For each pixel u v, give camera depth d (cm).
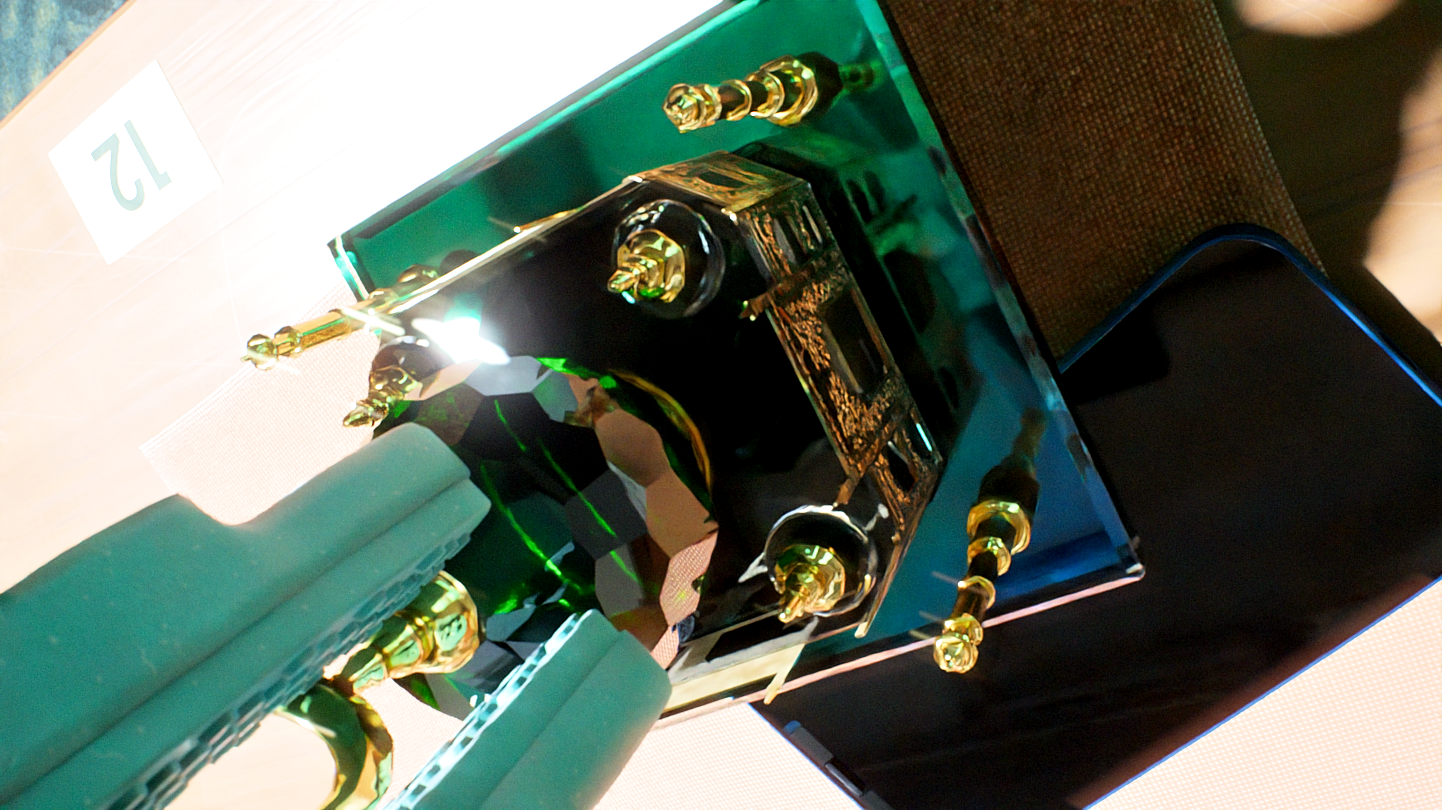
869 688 25.3
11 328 32.6
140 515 7.8
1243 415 20.3
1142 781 24.8
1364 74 18.5
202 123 27.3
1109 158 20.3
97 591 7.2
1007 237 21.5
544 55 23.5
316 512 8.9
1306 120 19.1
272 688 8.4
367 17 24.7
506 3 23.4
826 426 14.0
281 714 10.1
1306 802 23.6
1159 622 22.4
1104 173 20.5
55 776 6.3
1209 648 22.3
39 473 34.5
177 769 7.3
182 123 27.5
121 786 6.6
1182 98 19.6
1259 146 19.4
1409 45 18.1
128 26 27.1
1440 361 19.7
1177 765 24.3
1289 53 18.8
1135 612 22.5
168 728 7.0
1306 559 20.9
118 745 6.7
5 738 6.2
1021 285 21.7
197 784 37.5
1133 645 22.8
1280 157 19.4
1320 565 20.9
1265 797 23.9
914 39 20.8
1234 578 21.5
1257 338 19.7
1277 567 21.2
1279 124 19.3
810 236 16.0
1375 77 18.5
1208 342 20.0
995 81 20.5
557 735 9.1
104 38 27.5
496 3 23.5
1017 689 24.0
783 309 14.2
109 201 29.3
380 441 10.0
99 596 7.2
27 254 31.2
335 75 25.5
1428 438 19.4
